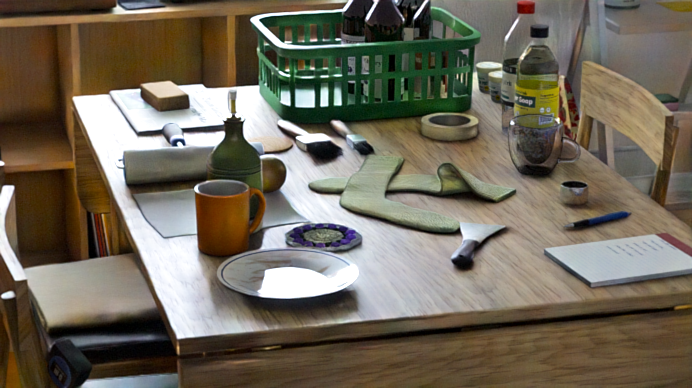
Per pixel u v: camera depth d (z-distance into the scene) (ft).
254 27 11.174
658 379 8.129
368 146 10.145
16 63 14.971
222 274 8.113
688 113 14.828
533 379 7.958
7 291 8.046
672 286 8.169
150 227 8.916
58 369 9.278
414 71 10.785
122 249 11.315
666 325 8.050
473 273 8.317
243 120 8.695
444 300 7.988
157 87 11.060
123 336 10.020
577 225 8.915
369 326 7.764
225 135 8.722
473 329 7.917
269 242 8.713
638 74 16.775
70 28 13.783
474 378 7.879
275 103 10.928
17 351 7.903
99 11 13.885
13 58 14.951
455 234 8.839
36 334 9.248
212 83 14.938
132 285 10.617
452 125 10.684
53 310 10.129
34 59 14.999
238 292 8.070
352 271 8.158
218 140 10.392
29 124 15.085
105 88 15.236
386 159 9.955
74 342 9.929
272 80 10.943
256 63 15.514
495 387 7.921
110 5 13.807
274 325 7.698
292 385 7.658
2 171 9.413
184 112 10.861
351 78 10.687
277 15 11.396
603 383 8.060
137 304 10.248
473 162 10.001
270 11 14.120
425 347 7.767
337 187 9.465
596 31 14.708
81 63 15.114
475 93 11.441
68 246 15.442
